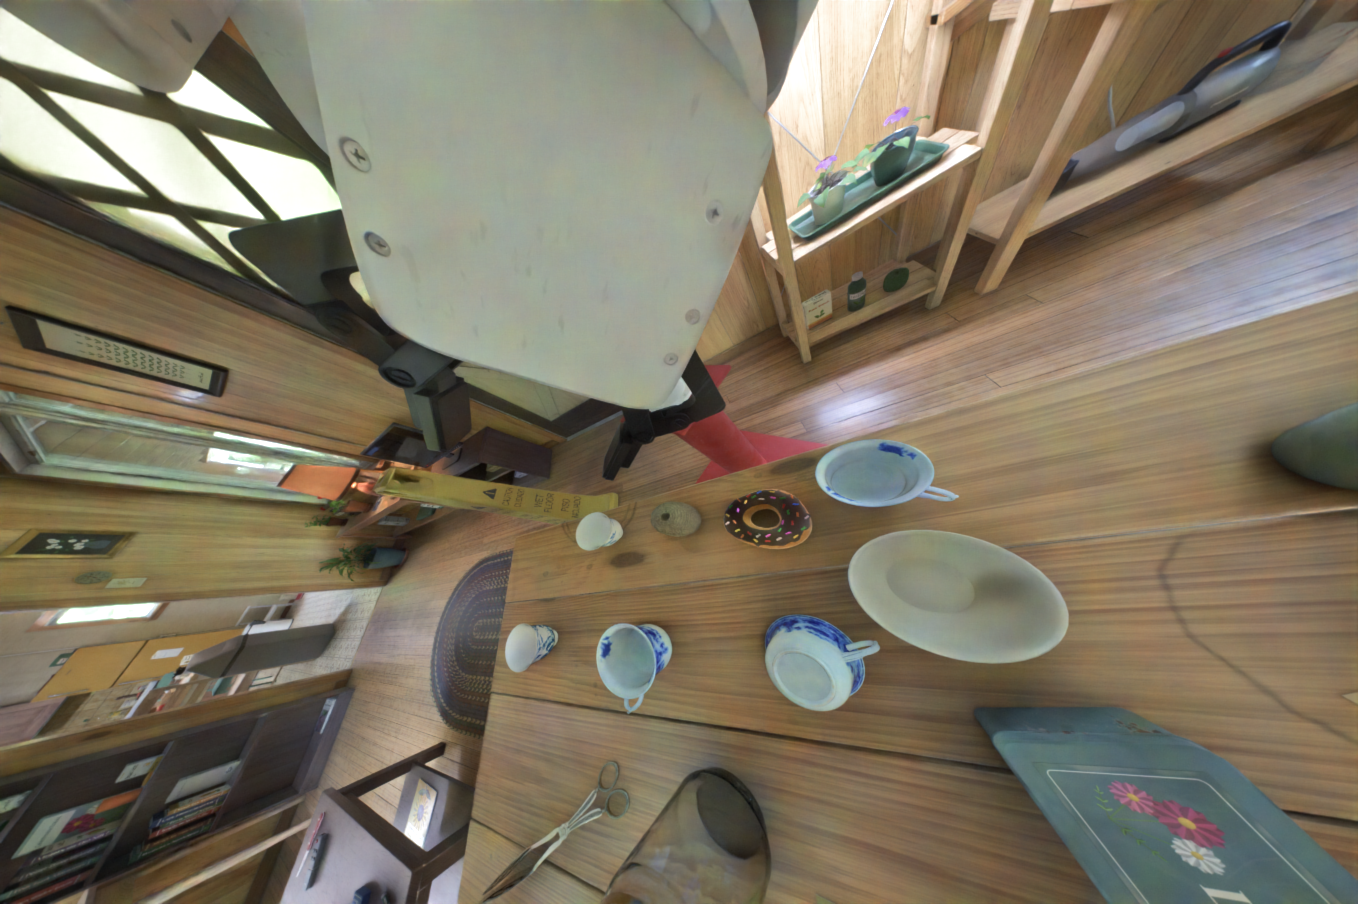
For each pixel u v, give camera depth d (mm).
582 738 344
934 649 192
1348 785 132
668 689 314
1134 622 178
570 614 439
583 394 109
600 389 106
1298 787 137
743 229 74
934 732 203
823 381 1159
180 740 1812
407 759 1366
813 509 309
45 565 1732
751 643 288
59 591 1733
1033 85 722
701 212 67
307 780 1979
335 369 1286
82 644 3675
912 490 223
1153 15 643
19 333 971
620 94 51
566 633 427
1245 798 121
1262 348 195
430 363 96
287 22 177
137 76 158
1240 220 711
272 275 77
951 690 206
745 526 309
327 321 85
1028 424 243
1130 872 127
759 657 280
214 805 1715
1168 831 127
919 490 218
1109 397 224
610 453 155
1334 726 138
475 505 1010
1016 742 157
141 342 1066
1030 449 236
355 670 2471
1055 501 217
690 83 52
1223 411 193
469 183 58
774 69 61
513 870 324
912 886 182
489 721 438
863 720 224
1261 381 189
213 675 2571
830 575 276
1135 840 129
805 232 836
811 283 1166
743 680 279
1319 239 633
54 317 953
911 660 223
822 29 609
